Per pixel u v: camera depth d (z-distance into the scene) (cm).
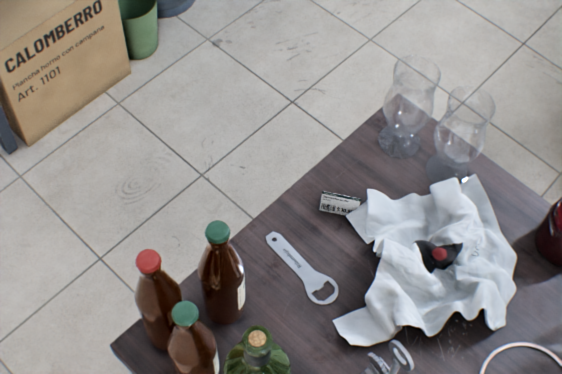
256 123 237.8
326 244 114.9
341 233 116.0
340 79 248.5
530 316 108.7
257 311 108.7
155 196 222.4
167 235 215.4
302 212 117.9
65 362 193.8
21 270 208.1
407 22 264.1
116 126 236.3
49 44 209.8
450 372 104.0
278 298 109.9
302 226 116.6
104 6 217.6
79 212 218.9
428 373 103.9
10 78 206.1
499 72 252.3
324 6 267.4
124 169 227.4
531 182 227.8
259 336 75.1
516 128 239.2
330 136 235.6
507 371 104.0
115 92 243.8
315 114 240.3
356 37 259.3
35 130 228.7
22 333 197.8
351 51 255.6
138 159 229.5
